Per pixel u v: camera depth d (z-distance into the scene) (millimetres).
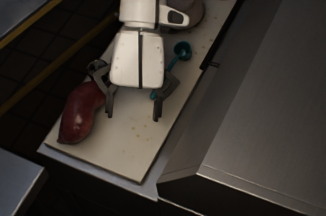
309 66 998
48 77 2449
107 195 1172
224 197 919
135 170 1100
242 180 882
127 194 1111
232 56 1123
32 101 2381
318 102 951
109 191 1146
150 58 1048
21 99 2394
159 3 1029
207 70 1243
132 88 1217
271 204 861
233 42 1174
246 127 938
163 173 1011
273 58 1017
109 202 1202
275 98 965
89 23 2613
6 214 1077
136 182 1094
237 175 888
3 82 2461
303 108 948
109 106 1055
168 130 1147
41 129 2292
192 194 968
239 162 901
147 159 1112
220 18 1311
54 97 2381
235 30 1303
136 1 1018
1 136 2292
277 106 956
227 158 908
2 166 1143
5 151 1164
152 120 1164
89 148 1140
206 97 1089
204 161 909
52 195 2110
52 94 2394
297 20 1065
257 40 1067
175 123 1171
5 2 1584
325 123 926
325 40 1029
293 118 938
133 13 1021
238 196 892
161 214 1119
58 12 2680
